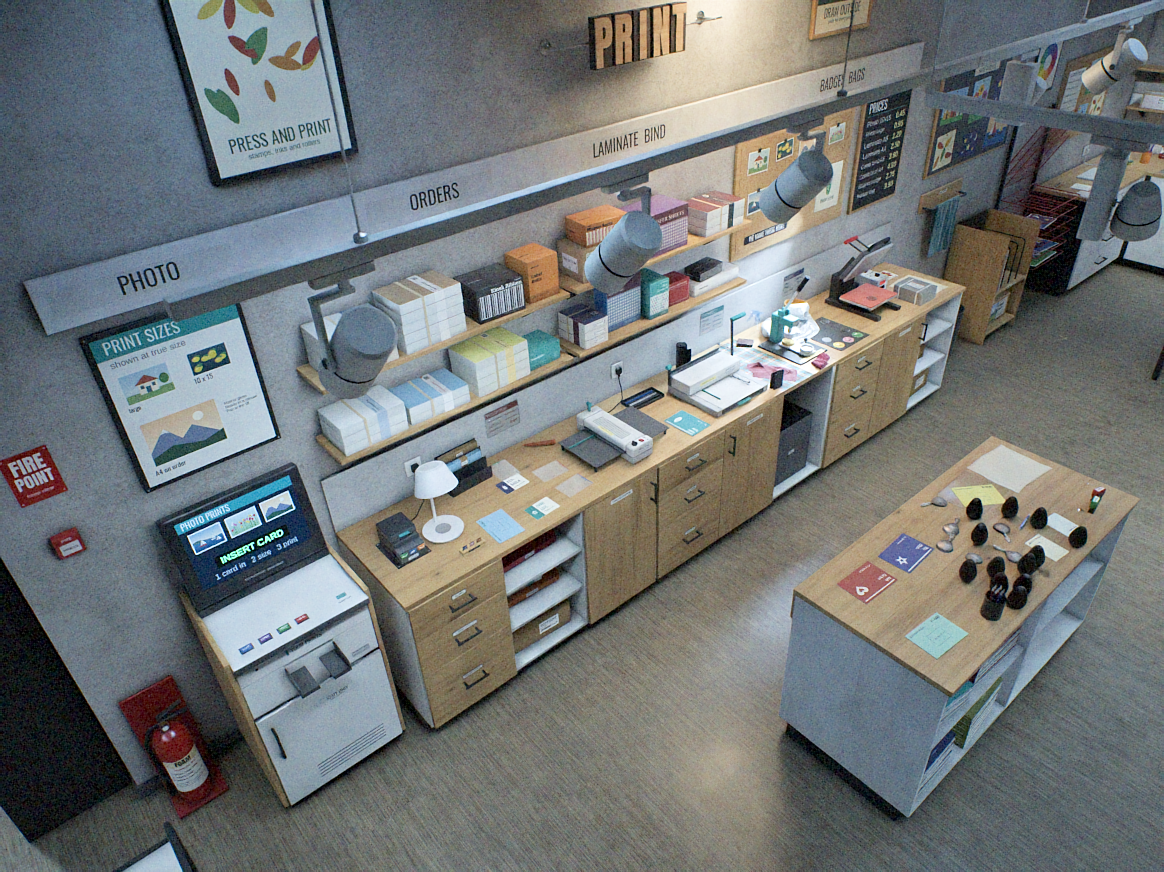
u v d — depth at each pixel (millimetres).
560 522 3821
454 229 1595
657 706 4006
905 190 5857
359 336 1503
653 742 3842
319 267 1447
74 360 2797
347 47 2954
